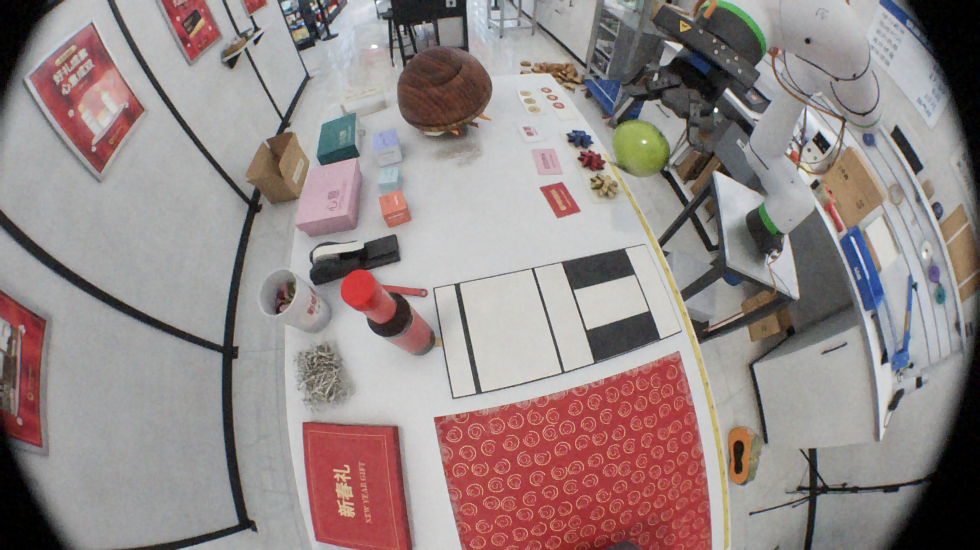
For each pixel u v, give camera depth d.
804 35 0.100
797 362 0.754
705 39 0.169
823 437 0.482
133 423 0.457
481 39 2.882
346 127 0.693
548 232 0.571
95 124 0.340
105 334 0.447
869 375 0.314
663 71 0.252
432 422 0.419
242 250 1.559
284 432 1.104
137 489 0.307
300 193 1.798
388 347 0.476
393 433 0.386
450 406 0.431
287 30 2.035
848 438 0.328
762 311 0.716
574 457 0.383
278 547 0.775
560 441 0.397
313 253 0.497
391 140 0.635
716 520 0.276
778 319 1.092
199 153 1.135
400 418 0.421
